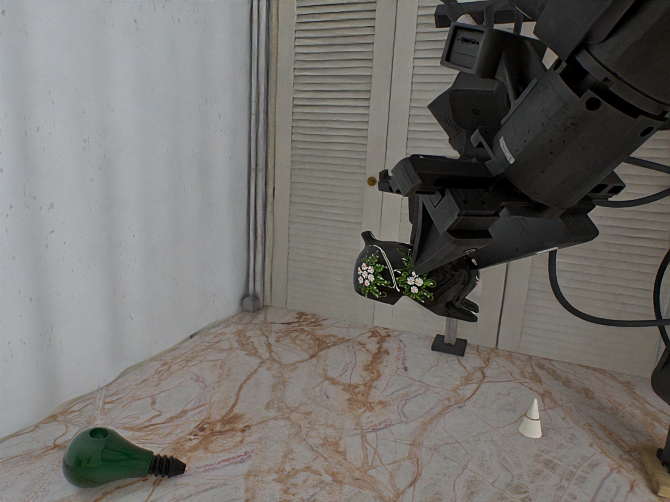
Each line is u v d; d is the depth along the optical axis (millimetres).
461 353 839
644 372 1432
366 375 751
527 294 1517
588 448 590
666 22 170
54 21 542
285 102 1724
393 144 1596
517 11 409
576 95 200
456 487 508
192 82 787
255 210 993
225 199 917
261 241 998
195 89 797
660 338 771
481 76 259
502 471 538
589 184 226
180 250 812
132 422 593
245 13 913
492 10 348
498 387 735
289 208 1803
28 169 537
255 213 994
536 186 229
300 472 518
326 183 1723
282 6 1660
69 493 470
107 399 642
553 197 231
